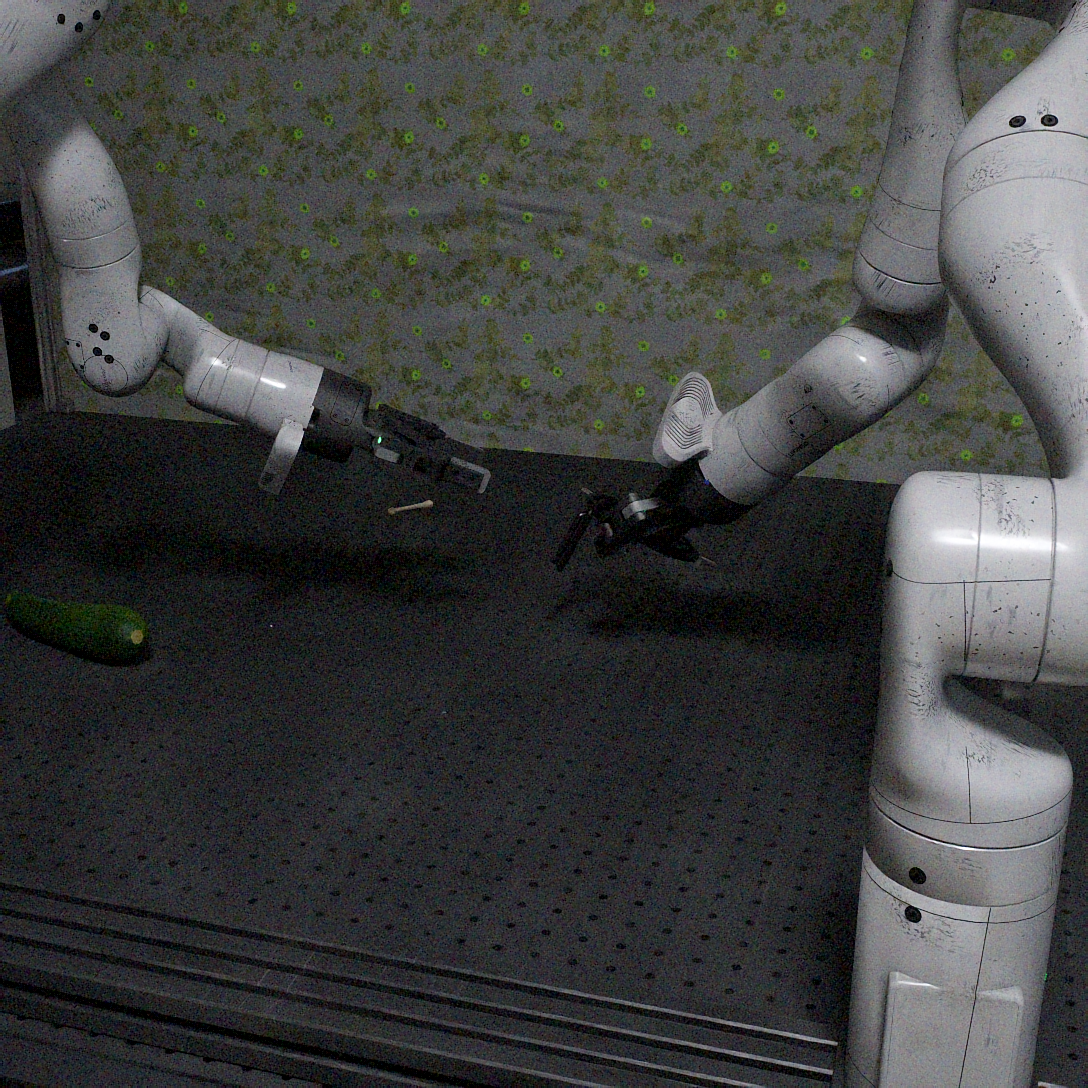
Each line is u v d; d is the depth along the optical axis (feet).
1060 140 2.355
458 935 3.159
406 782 3.777
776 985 2.999
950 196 2.447
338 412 4.145
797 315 5.998
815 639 4.623
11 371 10.133
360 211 6.414
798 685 4.313
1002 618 2.037
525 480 6.155
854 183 5.761
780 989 2.987
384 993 2.766
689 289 6.095
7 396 8.117
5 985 2.913
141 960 2.865
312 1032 2.685
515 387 6.471
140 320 3.963
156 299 4.129
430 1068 2.629
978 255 2.343
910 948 2.265
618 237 6.112
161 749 3.944
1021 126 2.385
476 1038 2.677
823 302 5.949
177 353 4.212
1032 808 2.148
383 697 4.238
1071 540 2.019
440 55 6.082
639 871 3.391
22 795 3.716
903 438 6.035
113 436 6.777
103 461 6.409
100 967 2.840
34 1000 2.876
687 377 3.896
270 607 4.867
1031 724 2.316
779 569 5.192
